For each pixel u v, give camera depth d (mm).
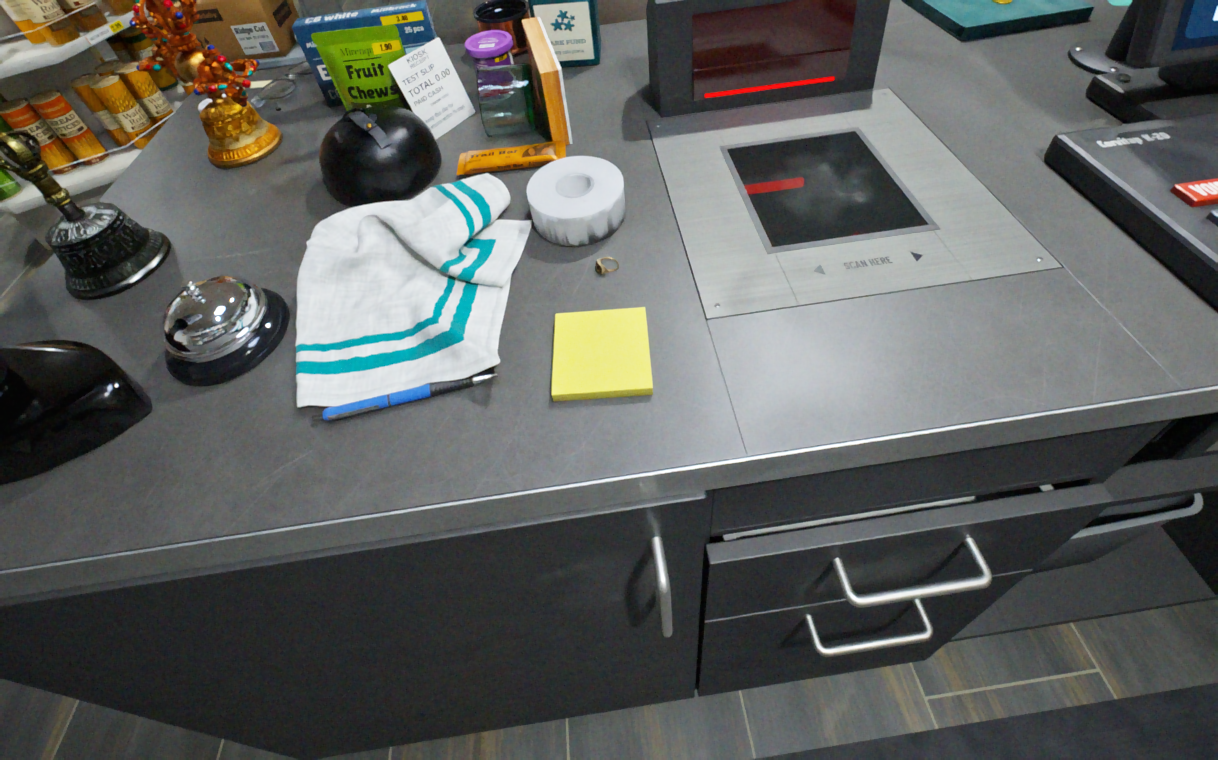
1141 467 698
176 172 727
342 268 536
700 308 495
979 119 660
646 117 725
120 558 389
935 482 502
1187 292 463
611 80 803
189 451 437
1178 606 1039
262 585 435
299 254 591
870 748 937
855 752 935
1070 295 471
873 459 418
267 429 445
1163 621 1025
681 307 497
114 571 401
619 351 458
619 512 420
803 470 417
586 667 714
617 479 394
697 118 713
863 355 447
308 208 648
